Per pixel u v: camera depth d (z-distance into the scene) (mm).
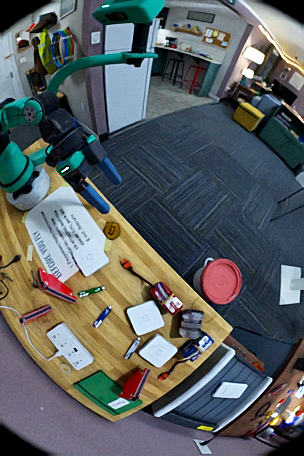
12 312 241
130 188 1377
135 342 276
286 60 1393
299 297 1258
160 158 1550
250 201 1560
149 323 287
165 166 1521
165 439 157
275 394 298
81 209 360
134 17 56
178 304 289
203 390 297
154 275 337
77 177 185
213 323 316
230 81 1919
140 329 280
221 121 2078
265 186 1705
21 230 315
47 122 126
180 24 1057
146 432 178
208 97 2422
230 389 287
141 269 337
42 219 335
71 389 200
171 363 272
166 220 1326
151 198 1374
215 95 2339
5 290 255
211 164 1641
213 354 368
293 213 1667
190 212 1386
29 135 1468
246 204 1534
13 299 254
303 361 327
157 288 291
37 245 312
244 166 1749
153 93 2123
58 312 273
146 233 1263
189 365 273
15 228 313
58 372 214
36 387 140
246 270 1285
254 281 1261
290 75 1797
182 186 1468
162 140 1657
